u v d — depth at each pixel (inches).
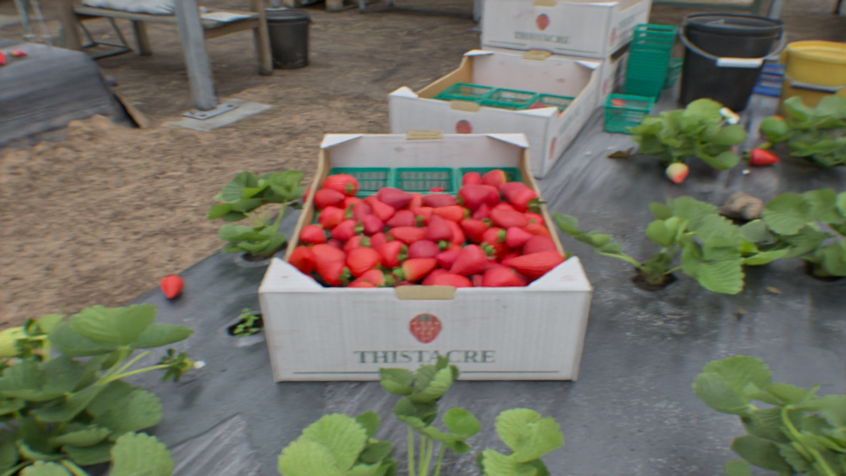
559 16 56.27
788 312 29.95
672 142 42.57
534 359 24.67
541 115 41.65
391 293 22.94
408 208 33.05
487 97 53.67
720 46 54.46
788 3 198.57
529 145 43.05
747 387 18.38
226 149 81.14
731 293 28.67
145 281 52.74
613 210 39.53
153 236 59.84
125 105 91.34
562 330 23.88
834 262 31.76
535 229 28.15
